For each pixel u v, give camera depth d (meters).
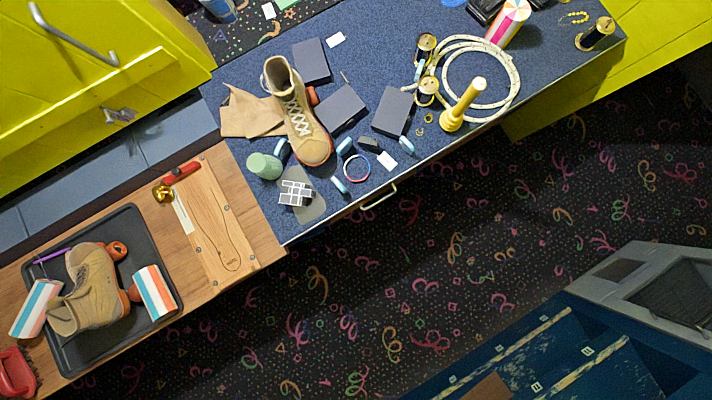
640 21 0.882
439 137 0.883
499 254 1.832
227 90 0.907
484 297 1.793
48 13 0.515
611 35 0.934
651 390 1.194
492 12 0.892
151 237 0.976
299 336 1.761
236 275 0.933
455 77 0.912
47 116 0.689
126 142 0.954
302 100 0.743
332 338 1.759
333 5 1.027
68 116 0.723
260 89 0.907
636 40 0.921
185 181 1.010
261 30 0.938
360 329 1.766
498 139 1.945
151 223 1.002
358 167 0.869
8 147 0.703
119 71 0.695
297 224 0.844
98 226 0.994
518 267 1.820
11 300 0.962
